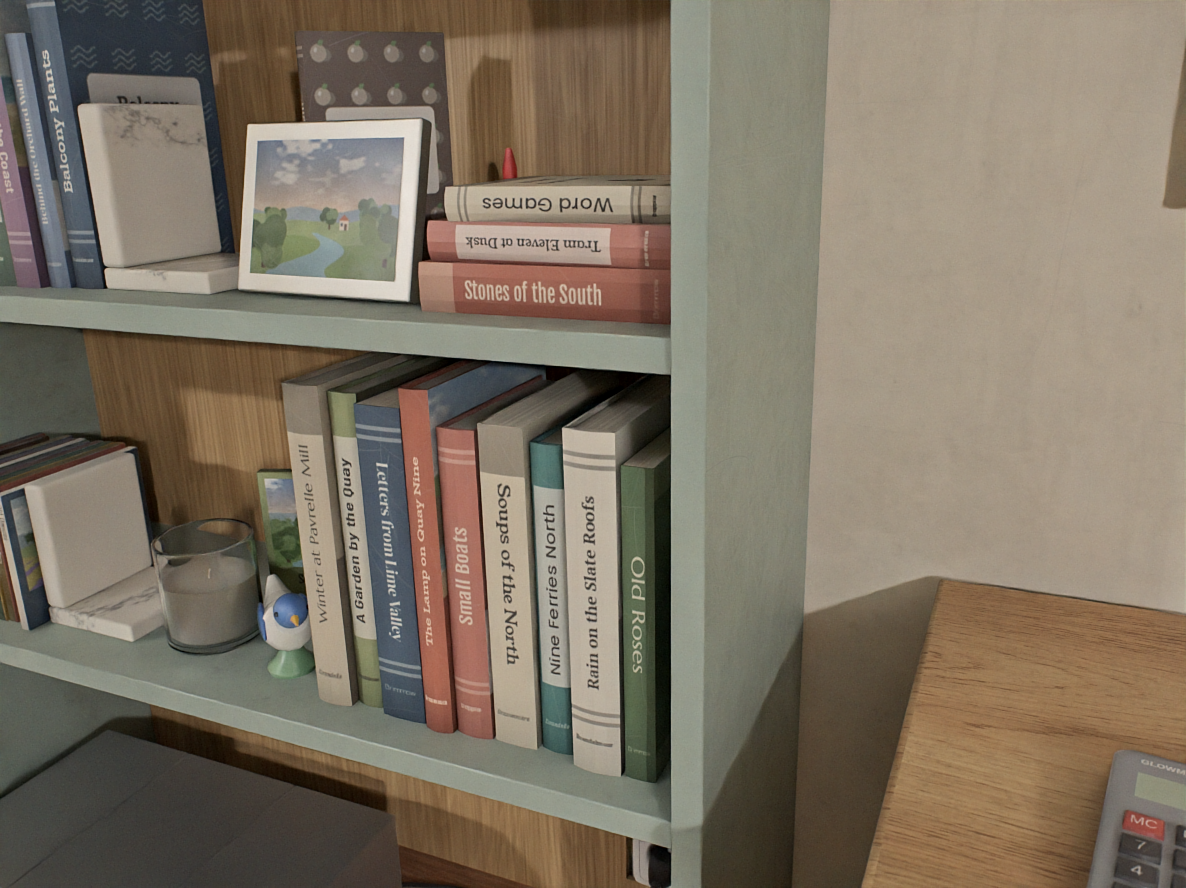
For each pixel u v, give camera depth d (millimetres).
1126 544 718
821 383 775
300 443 682
